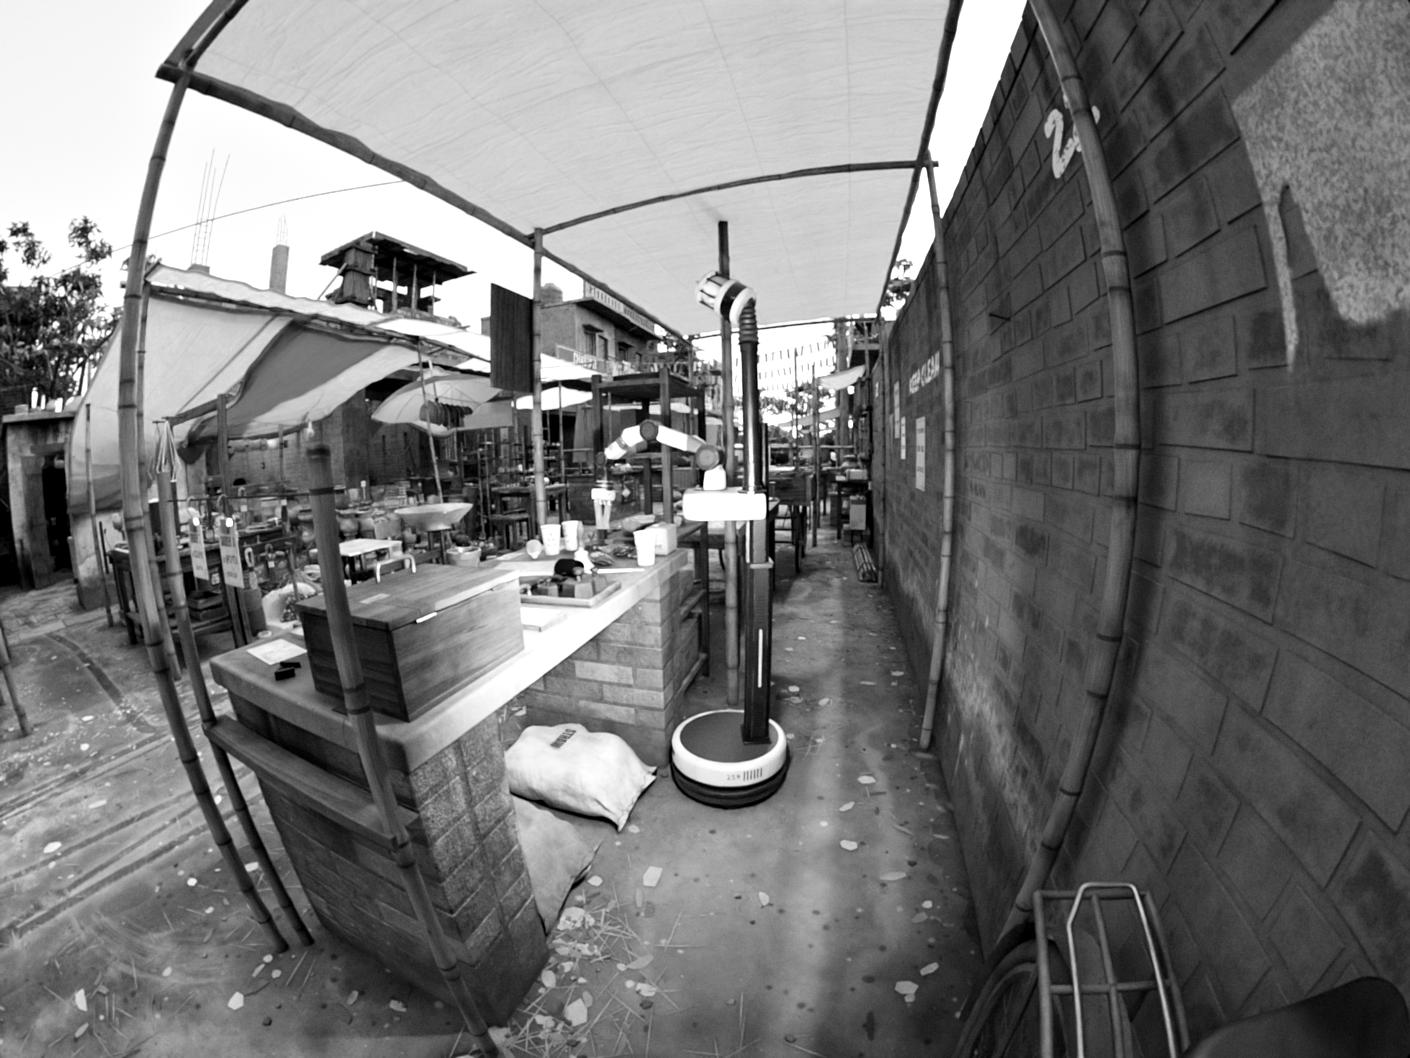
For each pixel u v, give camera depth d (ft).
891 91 3.903
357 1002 2.559
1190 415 1.514
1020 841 2.972
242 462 28.501
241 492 9.623
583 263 8.450
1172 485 1.689
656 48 3.299
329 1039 2.125
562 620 3.960
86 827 3.044
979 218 4.193
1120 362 1.812
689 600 8.343
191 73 1.787
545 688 6.747
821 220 7.176
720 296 4.729
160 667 2.408
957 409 6.033
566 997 3.006
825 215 6.972
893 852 4.499
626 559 6.207
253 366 11.708
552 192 5.789
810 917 3.804
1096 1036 0.698
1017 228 3.266
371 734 1.949
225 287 7.880
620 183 5.719
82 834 2.903
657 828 5.198
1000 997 1.662
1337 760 0.566
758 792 5.417
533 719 6.889
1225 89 0.714
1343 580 0.671
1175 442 1.649
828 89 3.947
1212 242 1.144
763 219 7.033
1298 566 0.888
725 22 3.000
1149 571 1.892
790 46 3.339
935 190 5.187
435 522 4.367
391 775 2.303
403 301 37.048
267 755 2.451
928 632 7.776
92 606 11.113
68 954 1.389
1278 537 0.998
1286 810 0.725
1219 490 1.344
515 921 3.001
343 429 24.436
